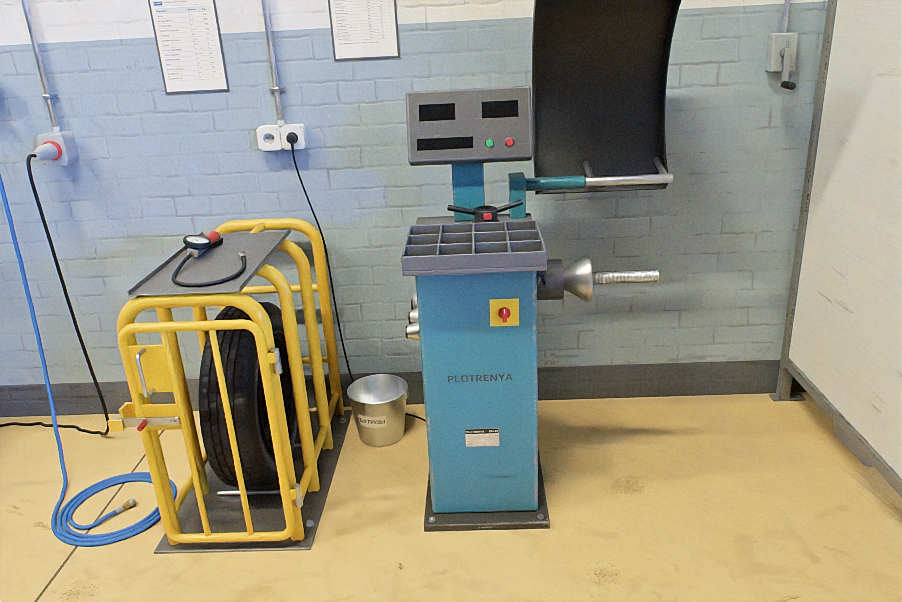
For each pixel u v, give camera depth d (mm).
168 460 2622
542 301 2733
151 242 2684
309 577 2030
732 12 2340
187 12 2377
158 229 2664
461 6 2354
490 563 2046
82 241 2689
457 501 2201
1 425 2905
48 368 2894
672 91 2436
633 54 2292
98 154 2566
